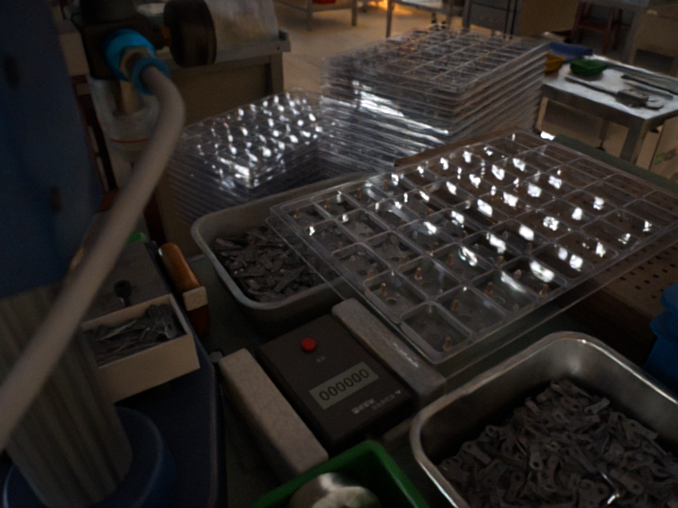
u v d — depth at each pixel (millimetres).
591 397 370
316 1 4993
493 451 336
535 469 324
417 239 494
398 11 5852
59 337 154
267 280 488
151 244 529
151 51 280
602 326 469
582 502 305
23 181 139
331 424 343
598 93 1107
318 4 4958
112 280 428
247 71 1479
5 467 303
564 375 399
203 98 1450
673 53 3765
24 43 143
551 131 2859
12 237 145
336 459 306
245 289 474
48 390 208
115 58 272
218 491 298
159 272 466
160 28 315
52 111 160
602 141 2623
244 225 563
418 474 362
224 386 403
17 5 140
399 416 364
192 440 322
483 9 3024
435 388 371
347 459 306
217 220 544
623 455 329
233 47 1379
